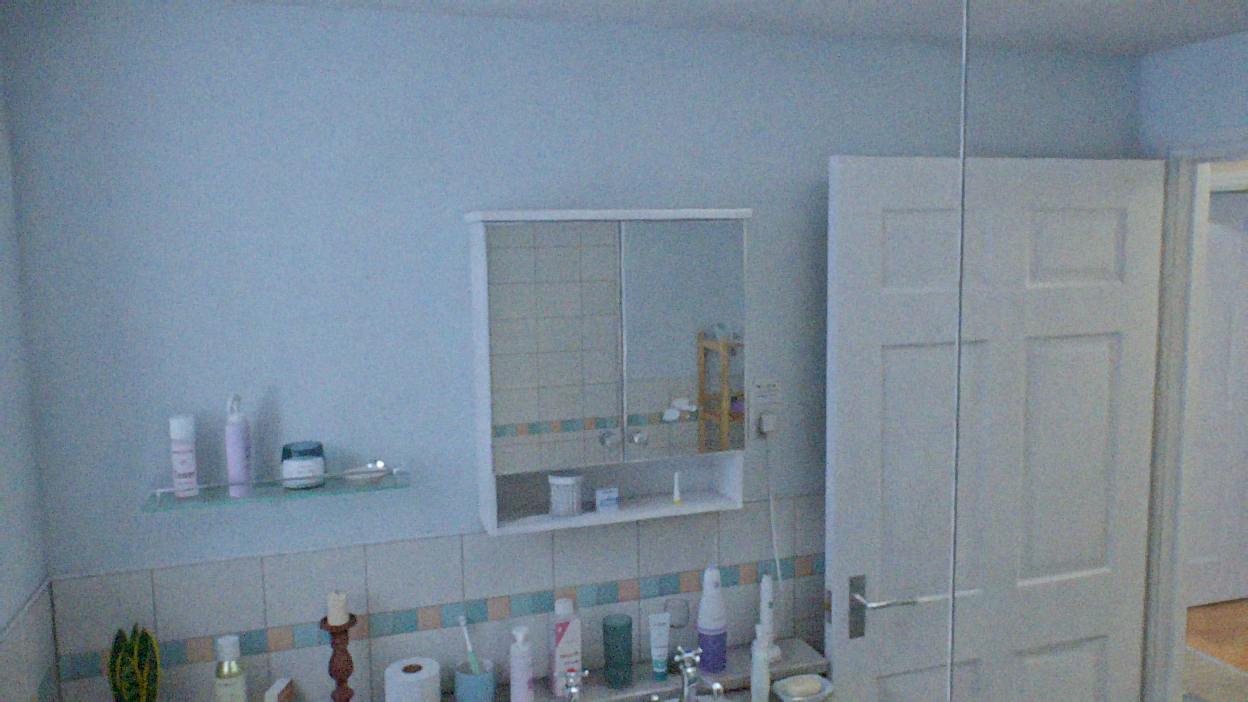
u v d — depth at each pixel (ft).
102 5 5.474
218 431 5.905
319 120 5.911
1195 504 14.541
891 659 7.112
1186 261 7.733
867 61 7.094
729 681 6.699
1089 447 7.522
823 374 7.244
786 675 6.845
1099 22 6.641
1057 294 7.264
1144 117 7.910
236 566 5.996
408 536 6.326
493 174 6.289
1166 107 7.703
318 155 5.929
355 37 5.929
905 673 7.185
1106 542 7.701
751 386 7.023
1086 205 7.266
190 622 5.942
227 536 5.985
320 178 5.947
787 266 7.053
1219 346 14.359
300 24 5.820
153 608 5.868
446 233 6.230
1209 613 14.506
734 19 6.368
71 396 5.625
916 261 6.834
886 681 7.144
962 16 6.391
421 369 6.267
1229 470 14.669
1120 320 7.488
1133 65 7.892
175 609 5.906
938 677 7.286
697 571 7.042
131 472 5.771
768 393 7.074
